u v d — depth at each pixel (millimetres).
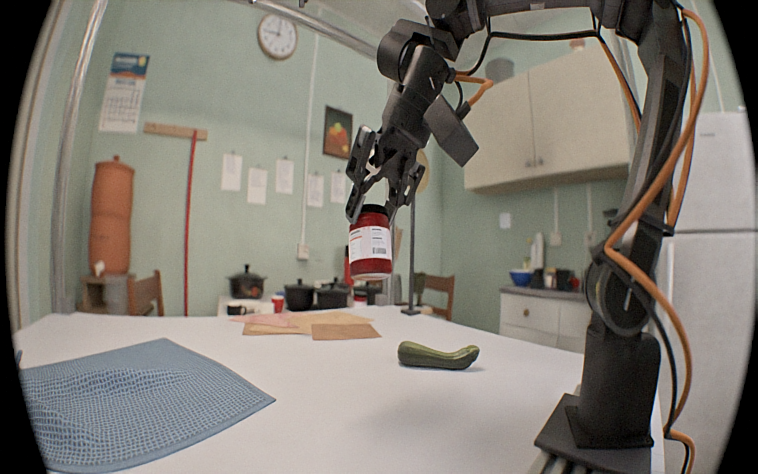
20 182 350
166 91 1131
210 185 1325
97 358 284
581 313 1107
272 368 447
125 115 978
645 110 183
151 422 219
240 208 1437
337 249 1842
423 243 2371
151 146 1099
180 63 1169
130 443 173
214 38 1285
